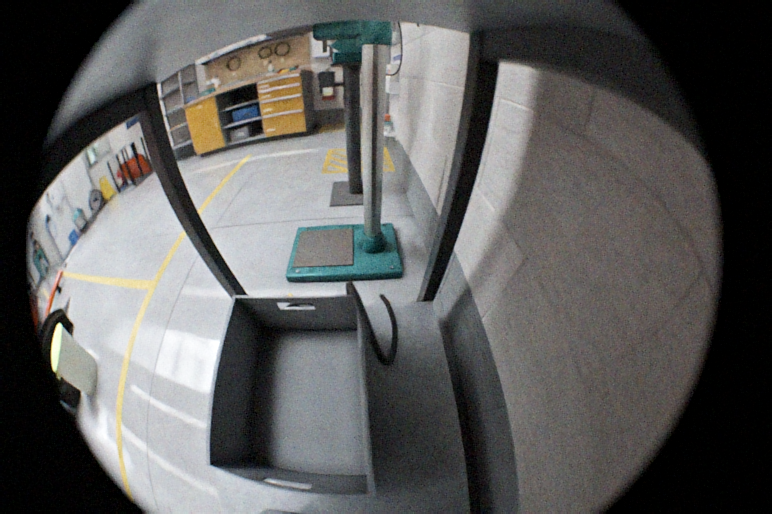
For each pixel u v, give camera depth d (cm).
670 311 5.7
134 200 171.7
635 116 7.5
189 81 171.4
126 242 110.3
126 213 148.9
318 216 125.6
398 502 24.8
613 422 8.6
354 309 49.4
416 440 36.7
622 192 13.5
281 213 128.3
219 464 19.2
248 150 228.1
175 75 163.3
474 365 54.9
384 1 12.4
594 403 13.9
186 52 12.2
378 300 87.0
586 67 6.4
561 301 26.0
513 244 39.8
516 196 37.4
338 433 37.5
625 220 13.7
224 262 50.4
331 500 24.7
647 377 6.4
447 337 75.3
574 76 9.2
